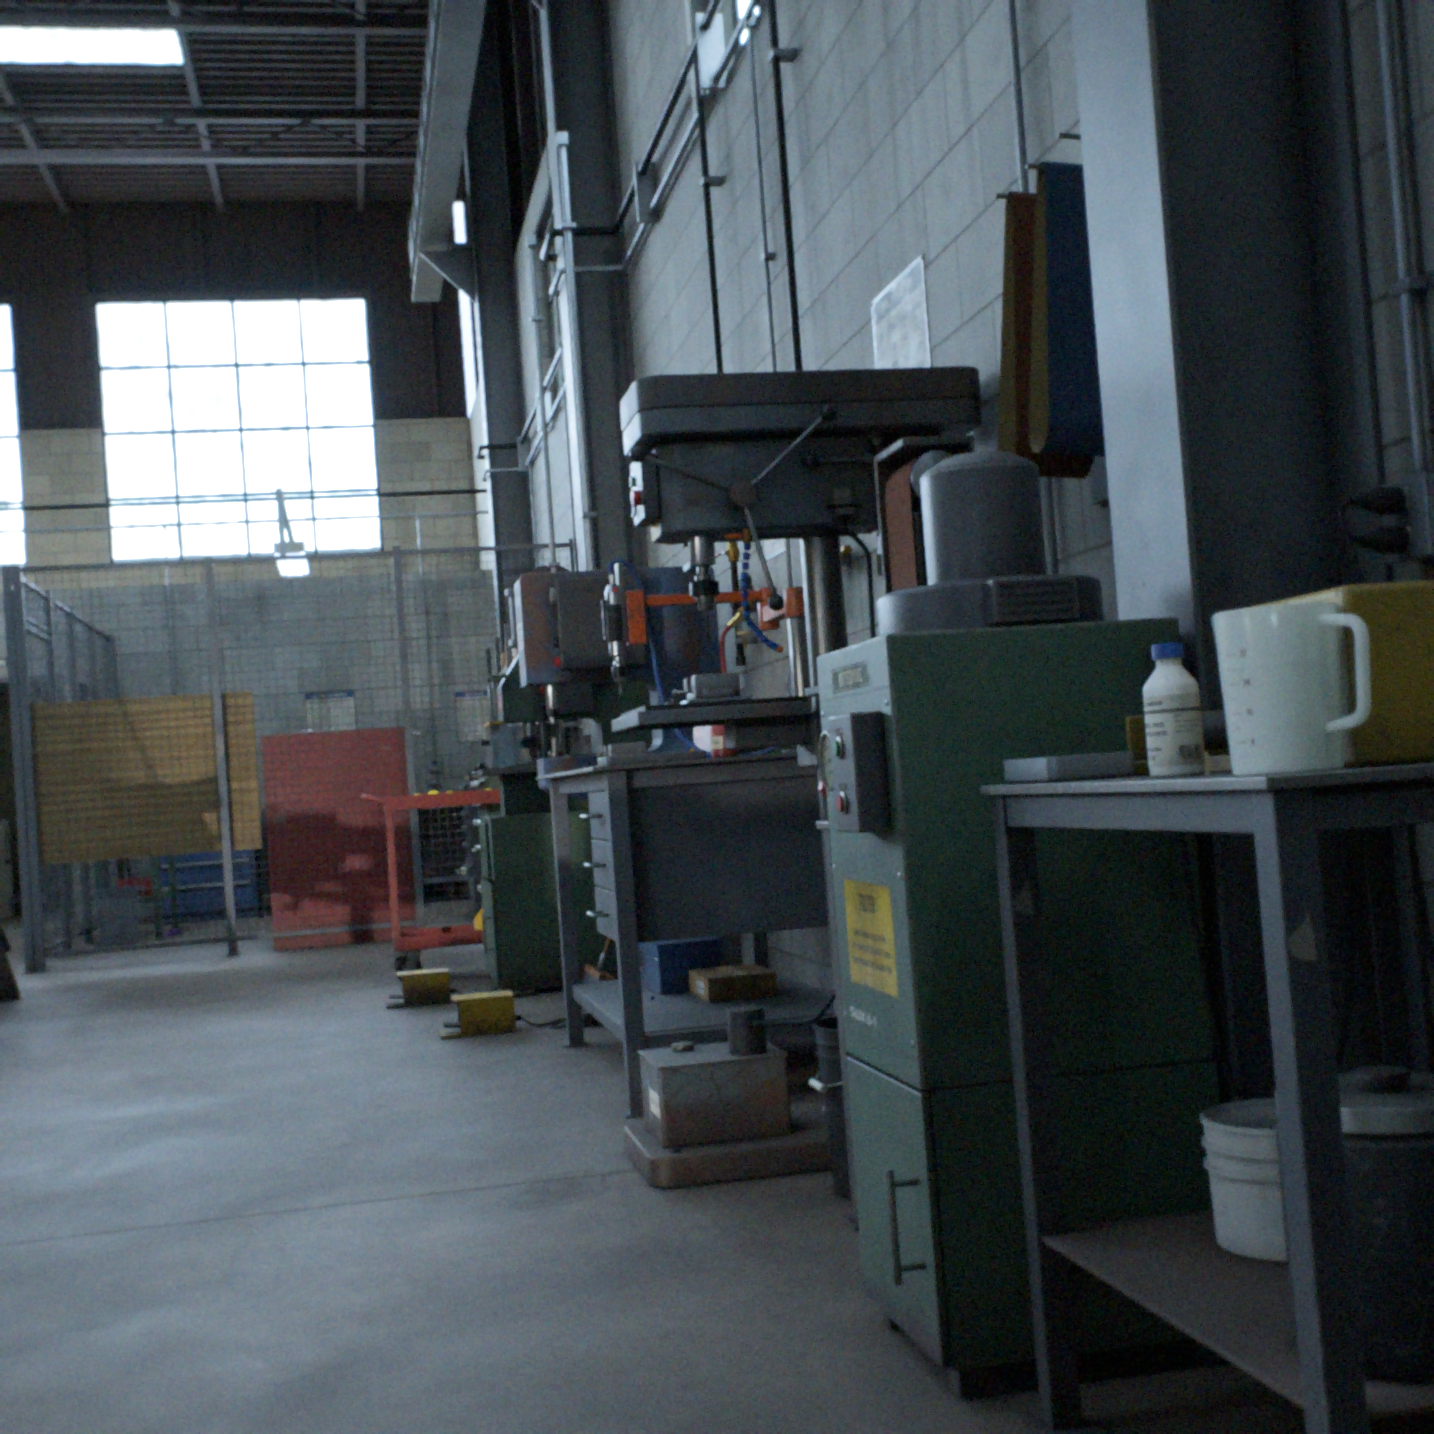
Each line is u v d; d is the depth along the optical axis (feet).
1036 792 6.938
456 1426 7.957
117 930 40.784
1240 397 8.753
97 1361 9.334
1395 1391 5.368
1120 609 9.001
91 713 35.788
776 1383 8.207
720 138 21.786
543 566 35.075
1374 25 8.311
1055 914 7.982
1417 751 5.533
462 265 46.461
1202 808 5.686
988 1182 7.866
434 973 24.499
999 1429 7.453
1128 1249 7.076
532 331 43.154
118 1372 9.119
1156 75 8.317
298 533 64.057
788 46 18.428
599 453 29.279
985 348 13.448
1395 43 8.160
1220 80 8.811
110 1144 15.621
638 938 15.327
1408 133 8.103
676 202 24.723
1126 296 8.710
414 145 59.847
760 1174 12.394
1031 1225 7.400
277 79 53.589
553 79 29.023
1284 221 8.841
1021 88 12.303
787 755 15.332
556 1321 9.413
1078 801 6.659
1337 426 8.726
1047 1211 7.362
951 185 13.950
